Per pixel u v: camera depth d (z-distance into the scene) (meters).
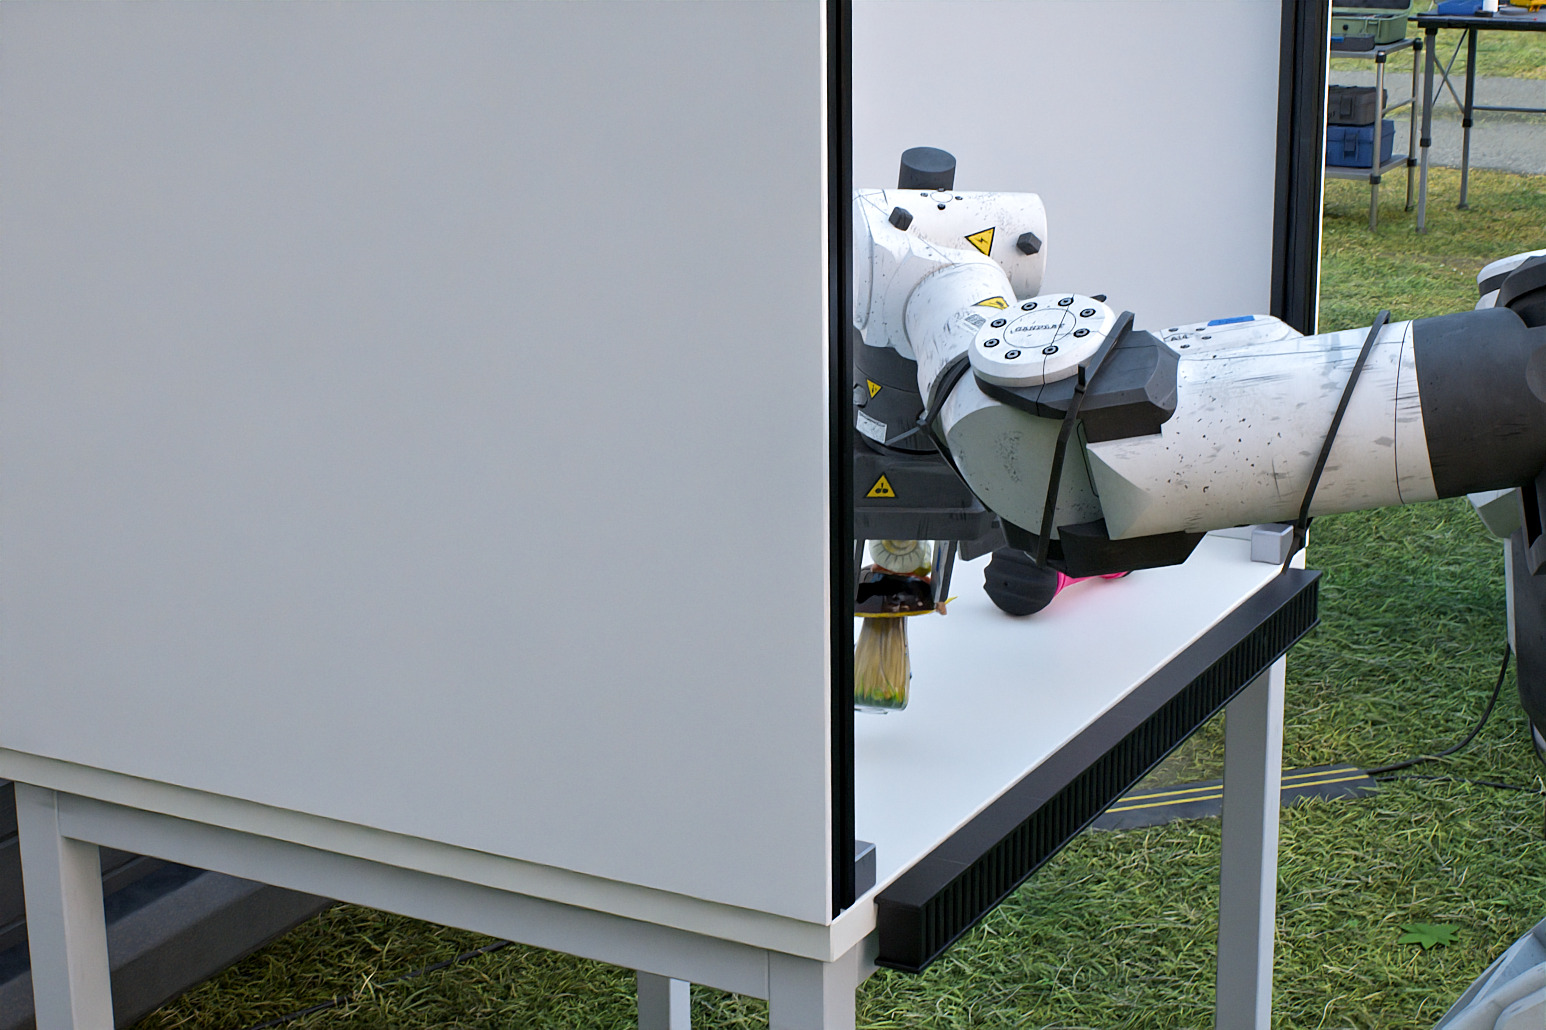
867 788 1.748
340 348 1.613
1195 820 4.079
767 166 1.442
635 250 1.495
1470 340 1.301
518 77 1.505
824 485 1.473
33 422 1.751
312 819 1.724
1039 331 1.385
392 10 1.536
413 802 1.671
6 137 1.703
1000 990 3.531
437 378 1.583
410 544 1.623
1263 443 1.321
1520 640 1.520
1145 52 2.230
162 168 1.647
